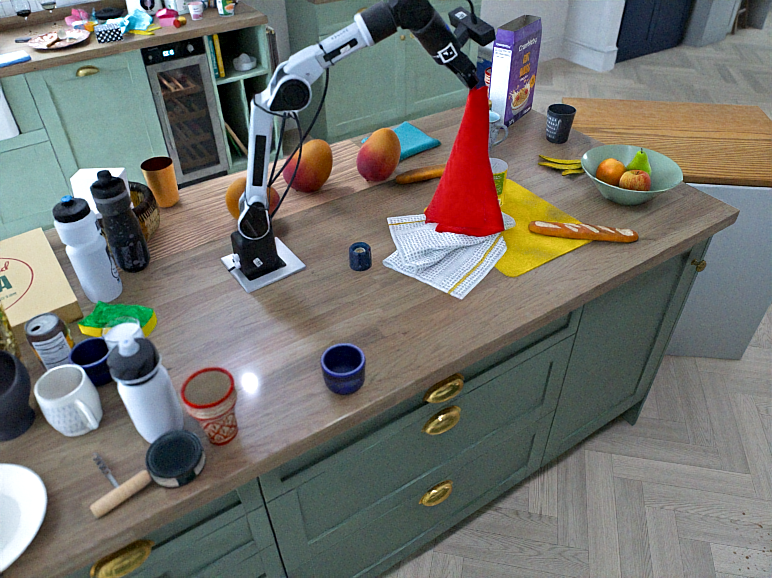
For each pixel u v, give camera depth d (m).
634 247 1.327
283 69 1.050
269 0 3.421
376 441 1.150
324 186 1.554
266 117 1.060
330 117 3.573
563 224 1.349
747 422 2.046
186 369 1.061
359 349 1.005
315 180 1.479
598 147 1.547
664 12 4.808
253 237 1.195
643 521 1.773
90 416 0.897
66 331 1.014
